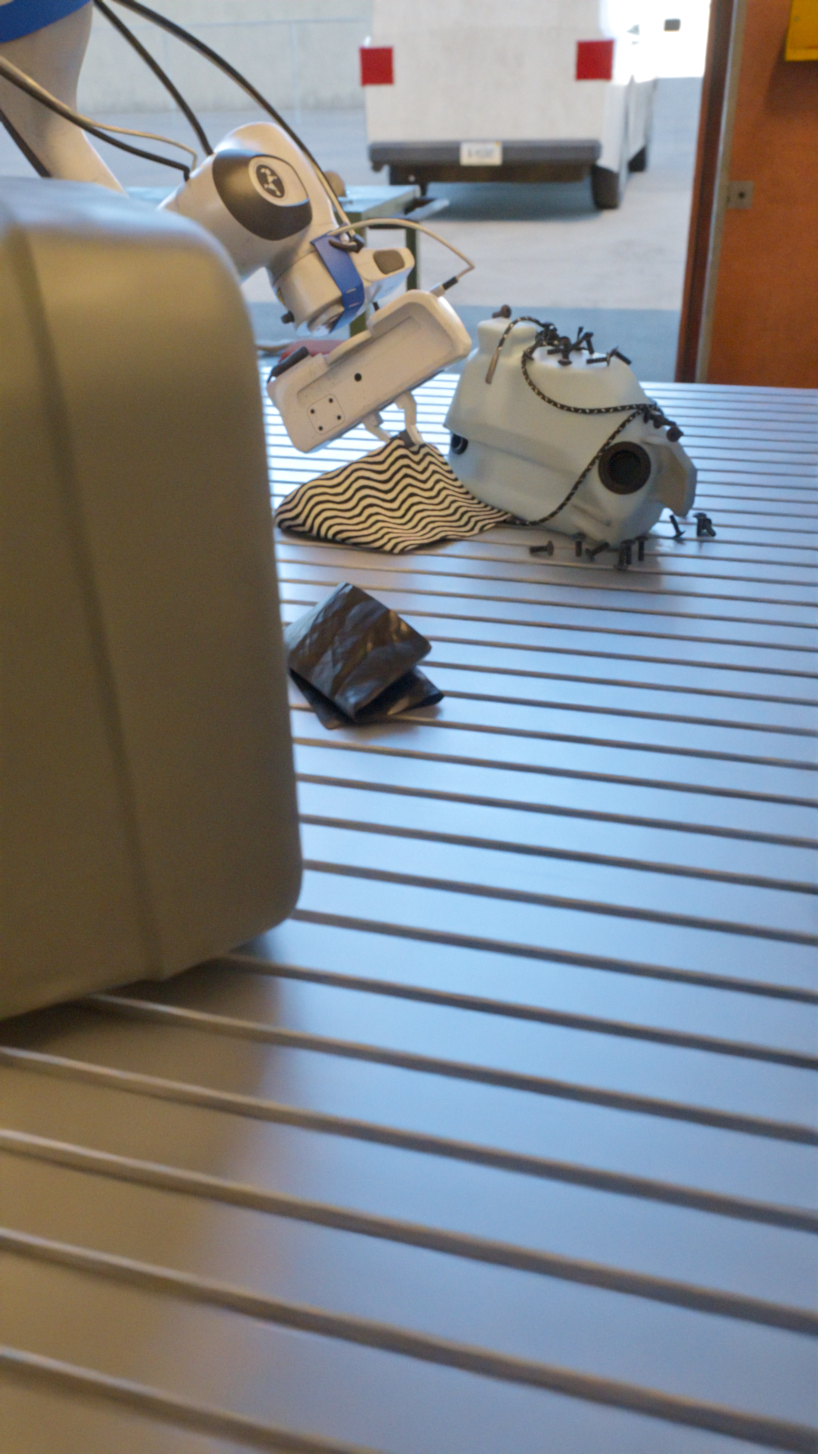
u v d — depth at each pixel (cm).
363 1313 41.1
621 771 71.9
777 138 265.0
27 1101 50.0
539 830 66.6
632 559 102.0
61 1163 48.5
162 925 50.0
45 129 94.3
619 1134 47.7
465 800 70.2
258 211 96.1
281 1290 42.0
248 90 105.5
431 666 85.8
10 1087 50.7
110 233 39.9
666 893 61.3
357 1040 52.6
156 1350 40.1
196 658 45.0
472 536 107.8
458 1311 41.1
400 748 74.9
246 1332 40.6
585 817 68.5
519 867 63.6
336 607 81.9
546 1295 41.5
